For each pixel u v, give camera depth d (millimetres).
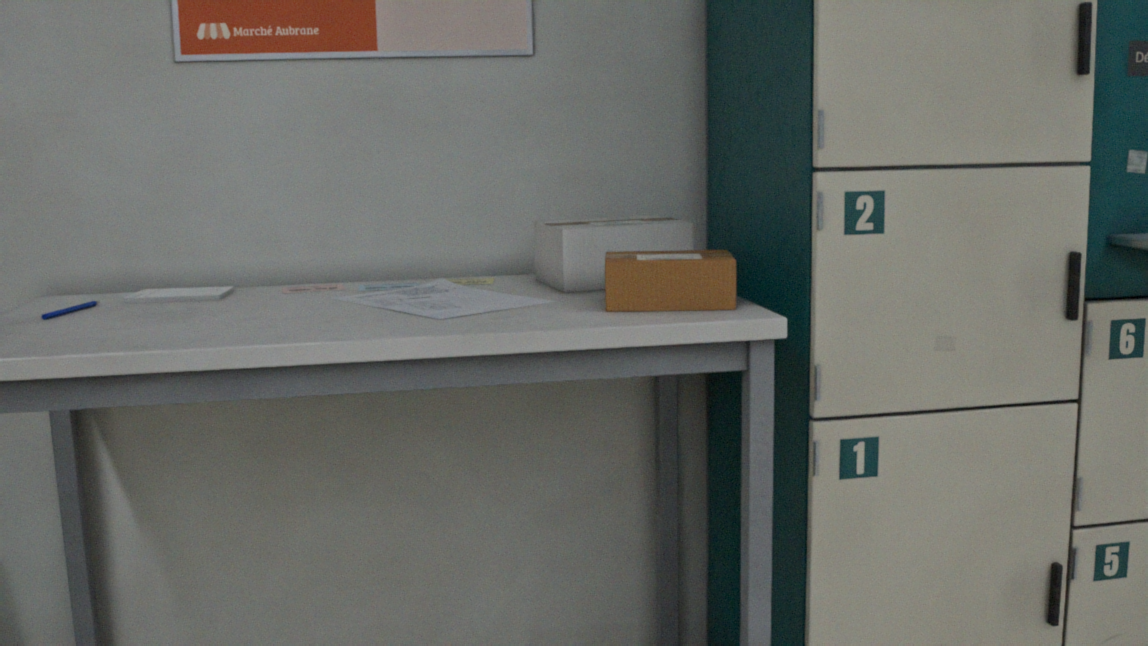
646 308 1536
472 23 1893
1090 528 1669
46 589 1931
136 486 1929
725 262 1521
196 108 1845
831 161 1502
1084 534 1667
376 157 1908
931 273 1553
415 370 1413
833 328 1542
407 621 2053
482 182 1946
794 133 1567
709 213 1999
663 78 1970
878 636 1634
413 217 1936
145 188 1852
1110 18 1559
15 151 1807
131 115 1829
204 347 1348
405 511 2019
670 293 1531
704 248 2034
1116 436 1648
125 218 1854
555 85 1940
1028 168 1553
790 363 1630
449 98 1913
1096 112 1579
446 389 1995
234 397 1380
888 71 1495
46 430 1887
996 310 1580
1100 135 1586
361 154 1903
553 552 2080
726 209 1899
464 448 2018
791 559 1665
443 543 2041
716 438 2026
